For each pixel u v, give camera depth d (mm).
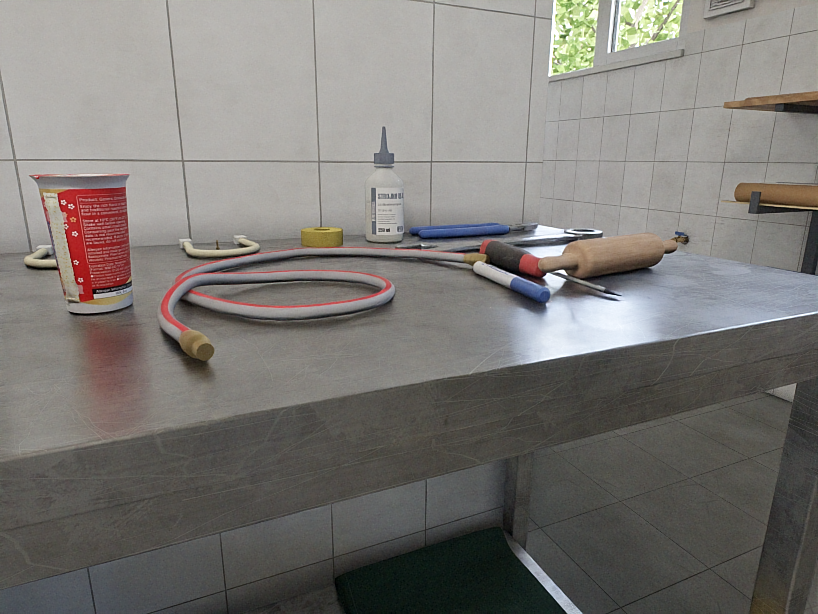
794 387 2270
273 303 471
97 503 247
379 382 307
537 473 1755
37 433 247
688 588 1288
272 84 789
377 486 344
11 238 703
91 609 864
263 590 988
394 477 348
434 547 1056
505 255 605
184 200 777
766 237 2315
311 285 538
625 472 1764
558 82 3416
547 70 976
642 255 600
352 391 294
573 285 547
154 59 721
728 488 1682
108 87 707
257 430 271
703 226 2584
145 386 299
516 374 334
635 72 2860
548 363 343
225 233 812
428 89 890
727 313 450
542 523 1514
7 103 668
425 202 937
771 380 501
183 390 294
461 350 359
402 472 350
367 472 338
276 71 787
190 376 313
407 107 883
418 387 306
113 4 688
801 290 533
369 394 294
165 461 256
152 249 740
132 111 725
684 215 2673
